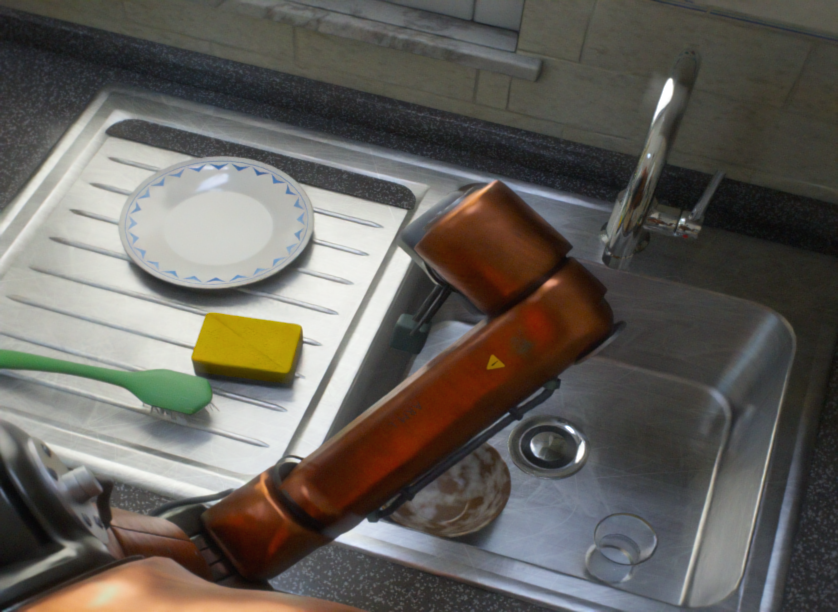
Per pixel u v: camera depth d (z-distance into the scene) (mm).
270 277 1245
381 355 1244
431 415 784
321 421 1138
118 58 1399
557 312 751
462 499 1283
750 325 1273
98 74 1408
